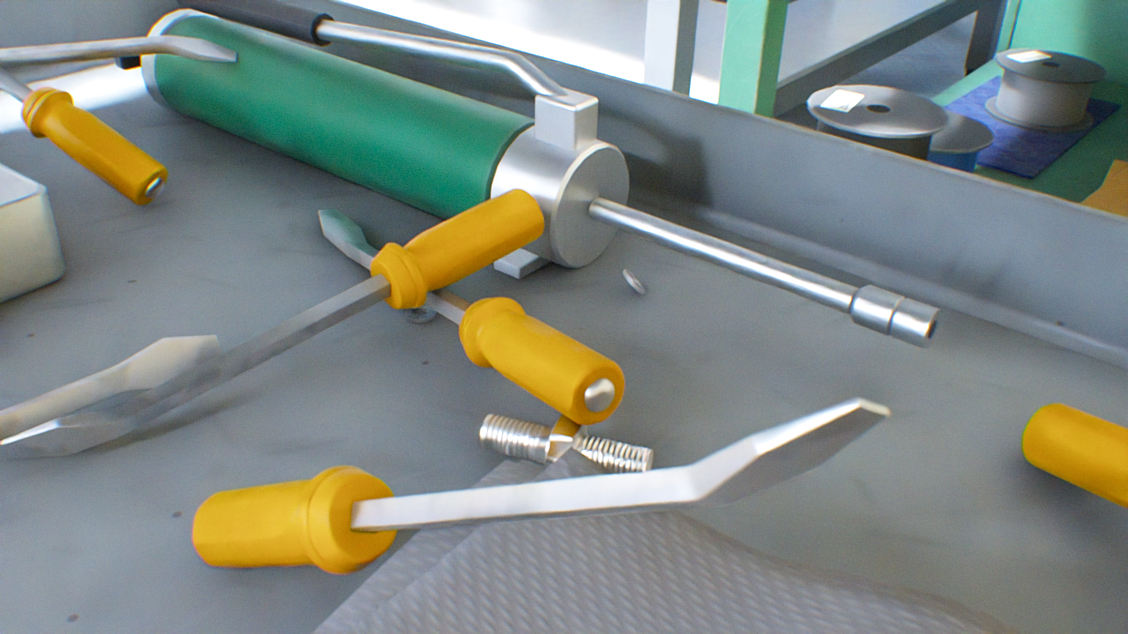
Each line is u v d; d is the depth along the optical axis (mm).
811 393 383
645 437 358
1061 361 406
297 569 301
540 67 533
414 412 366
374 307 425
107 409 338
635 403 374
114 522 315
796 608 230
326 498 249
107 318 413
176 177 527
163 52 519
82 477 332
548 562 244
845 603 228
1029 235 412
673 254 472
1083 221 397
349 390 376
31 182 423
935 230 435
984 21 2218
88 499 323
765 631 225
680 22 1249
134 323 410
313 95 500
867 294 376
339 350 398
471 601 234
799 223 475
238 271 447
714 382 387
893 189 440
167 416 360
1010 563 311
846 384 388
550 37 1655
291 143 517
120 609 286
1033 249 413
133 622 283
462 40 560
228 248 465
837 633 219
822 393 383
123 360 388
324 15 507
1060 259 408
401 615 230
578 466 272
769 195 479
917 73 2305
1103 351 410
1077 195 1328
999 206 415
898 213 443
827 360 402
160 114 600
